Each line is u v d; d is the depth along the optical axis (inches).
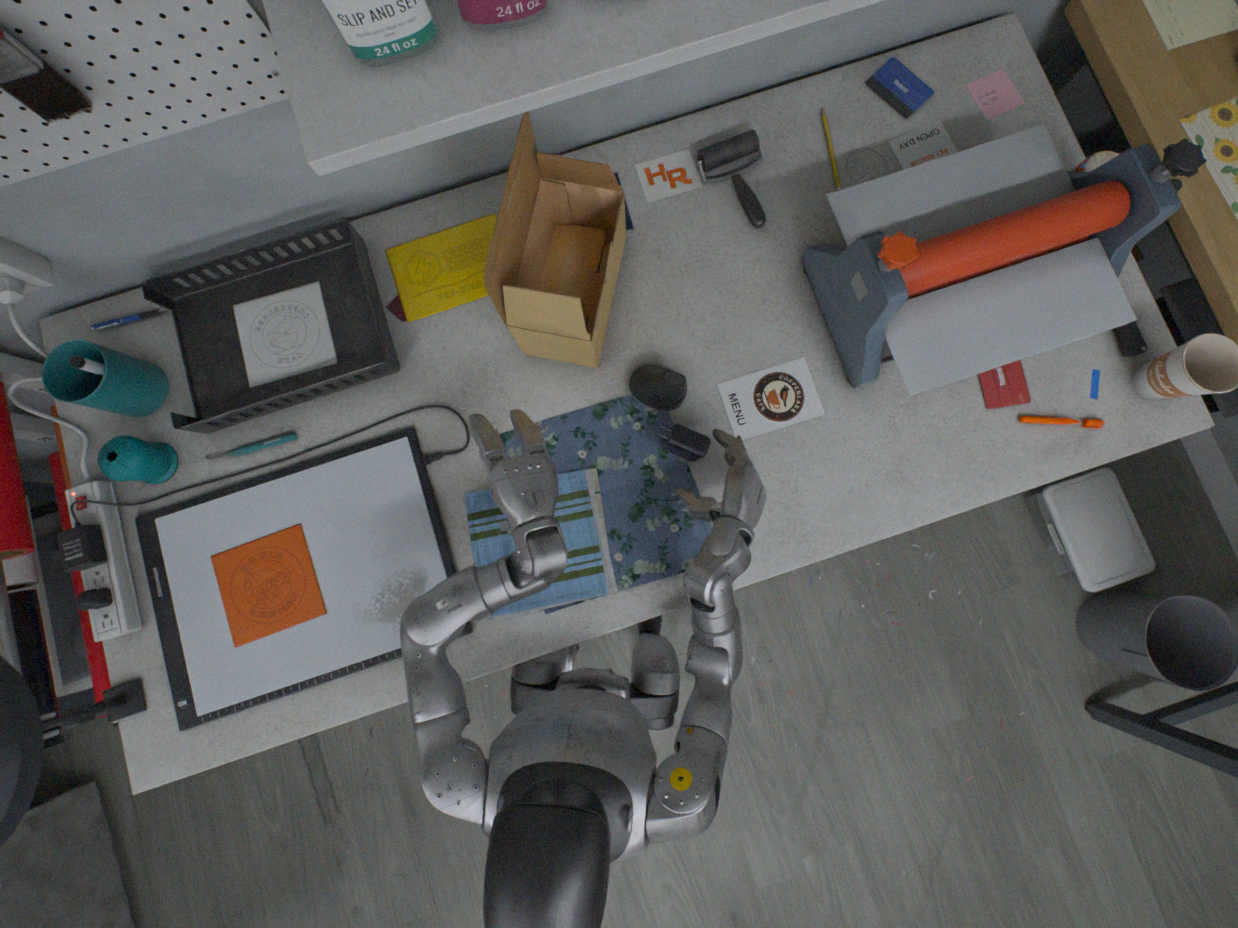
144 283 37.09
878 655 69.61
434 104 22.11
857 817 67.18
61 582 66.64
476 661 36.00
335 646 35.87
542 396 38.25
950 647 69.62
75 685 65.16
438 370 38.60
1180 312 50.14
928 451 37.38
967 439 37.45
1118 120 41.85
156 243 37.47
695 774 27.07
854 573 70.97
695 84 39.41
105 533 36.10
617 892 66.47
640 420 37.87
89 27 23.72
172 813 68.34
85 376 36.64
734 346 38.53
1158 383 35.70
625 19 22.49
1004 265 34.64
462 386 38.42
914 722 68.51
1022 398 37.60
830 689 69.16
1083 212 31.52
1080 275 34.13
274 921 66.58
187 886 67.22
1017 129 40.36
